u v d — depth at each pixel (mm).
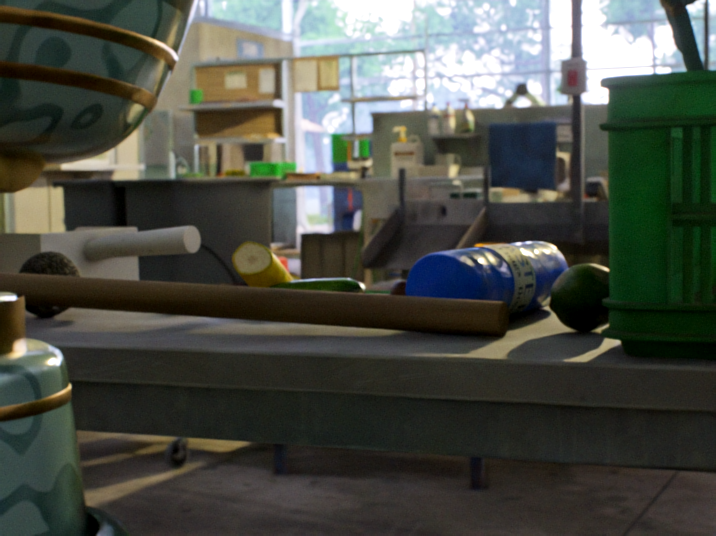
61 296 1164
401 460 4072
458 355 927
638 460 897
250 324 1153
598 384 880
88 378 1037
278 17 30137
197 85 12740
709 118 861
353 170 11836
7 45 650
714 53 28118
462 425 945
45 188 8058
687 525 3259
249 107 12354
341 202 13458
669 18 1151
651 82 872
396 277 8635
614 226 902
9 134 690
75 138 726
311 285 1237
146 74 738
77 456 788
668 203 874
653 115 878
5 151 724
